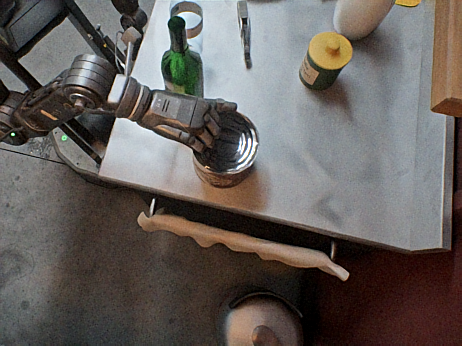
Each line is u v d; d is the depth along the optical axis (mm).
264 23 887
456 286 652
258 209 747
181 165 782
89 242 1619
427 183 699
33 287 1568
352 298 1093
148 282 1557
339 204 744
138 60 867
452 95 274
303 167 771
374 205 741
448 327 651
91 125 1403
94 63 541
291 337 1020
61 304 1543
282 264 1560
